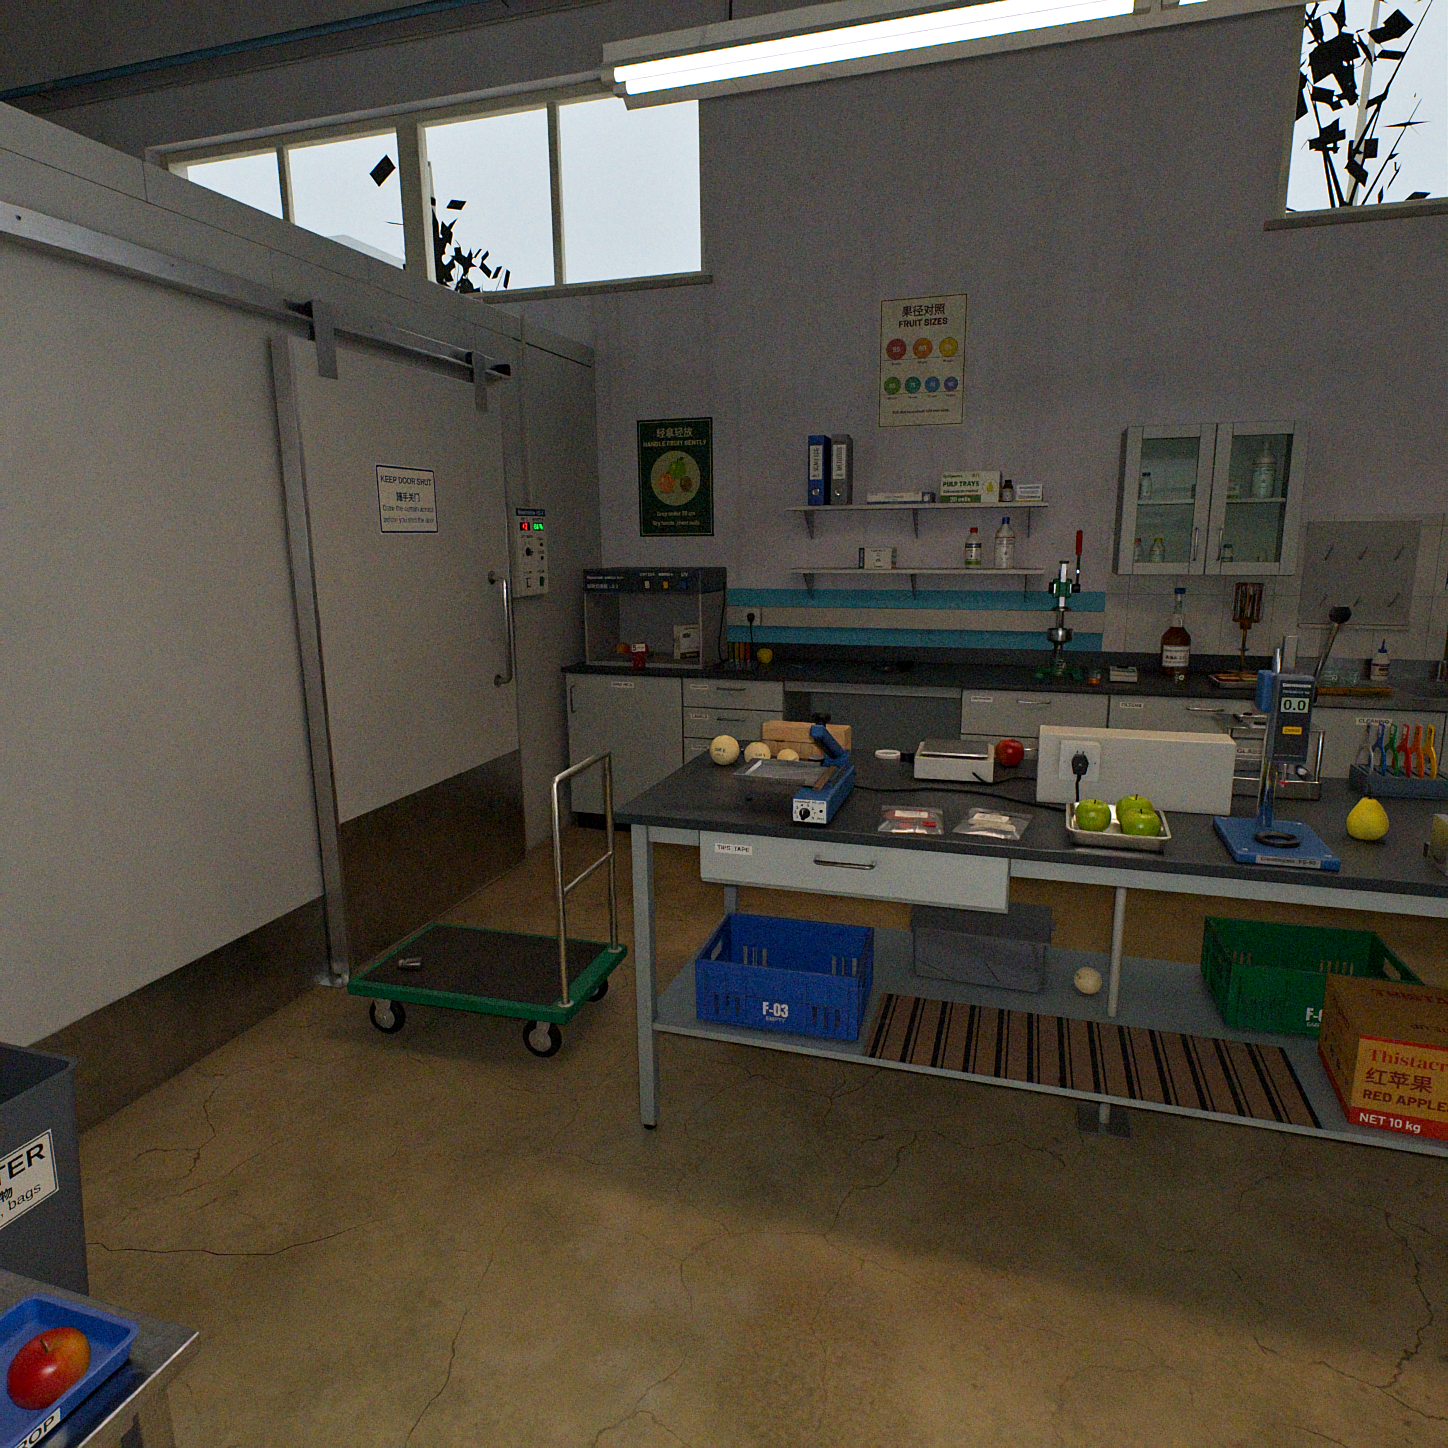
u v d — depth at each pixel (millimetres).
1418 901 1749
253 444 2782
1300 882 1768
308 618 2957
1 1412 1049
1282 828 1949
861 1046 2191
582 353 4745
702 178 4637
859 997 2245
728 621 4878
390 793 3349
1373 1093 1863
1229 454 3809
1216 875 1811
